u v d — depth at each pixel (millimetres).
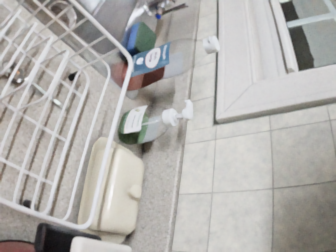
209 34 663
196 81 598
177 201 468
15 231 287
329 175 340
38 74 366
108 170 408
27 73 348
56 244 214
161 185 489
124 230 395
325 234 302
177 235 432
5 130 306
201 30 692
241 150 448
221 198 423
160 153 531
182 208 454
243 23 606
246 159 434
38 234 206
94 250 193
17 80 325
